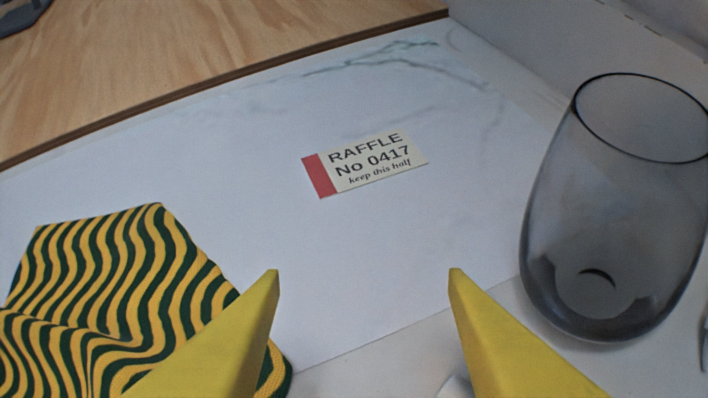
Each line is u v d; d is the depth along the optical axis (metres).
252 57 0.485
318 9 0.553
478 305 0.146
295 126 0.386
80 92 0.494
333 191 0.326
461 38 0.464
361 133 0.370
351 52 0.466
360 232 0.300
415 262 0.278
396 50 0.456
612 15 0.294
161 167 0.371
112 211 0.341
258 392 0.224
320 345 0.247
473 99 0.385
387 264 0.280
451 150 0.344
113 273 0.294
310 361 0.241
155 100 0.458
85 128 0.444
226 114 0.412
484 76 0.410
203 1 0.633
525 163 0.325
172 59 0.511
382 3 0.545
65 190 0.368
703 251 0.253
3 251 0.325
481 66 0.422
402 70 0.429
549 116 0.361
